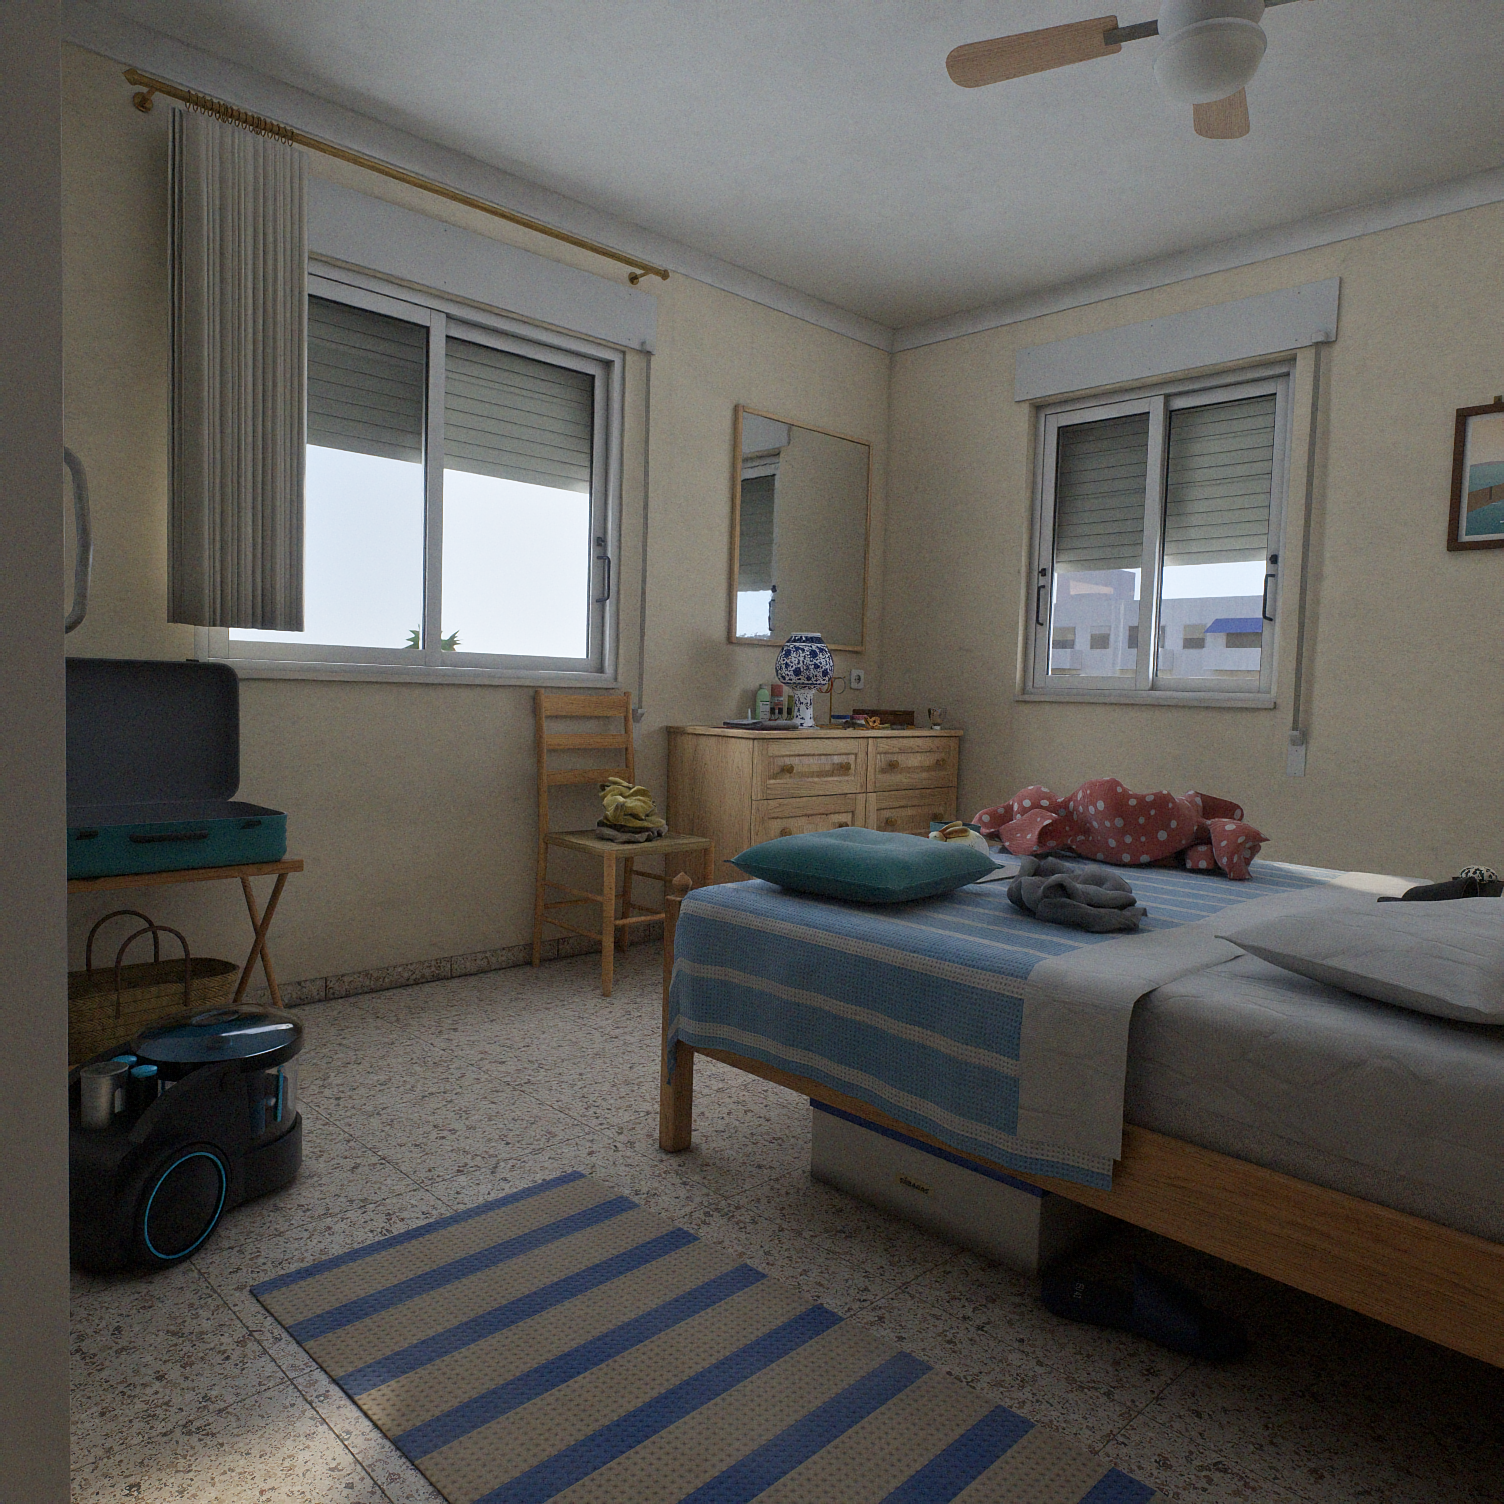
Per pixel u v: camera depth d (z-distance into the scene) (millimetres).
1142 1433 1408
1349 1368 1560
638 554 3874
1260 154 3091
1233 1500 1295
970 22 2525
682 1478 1298
